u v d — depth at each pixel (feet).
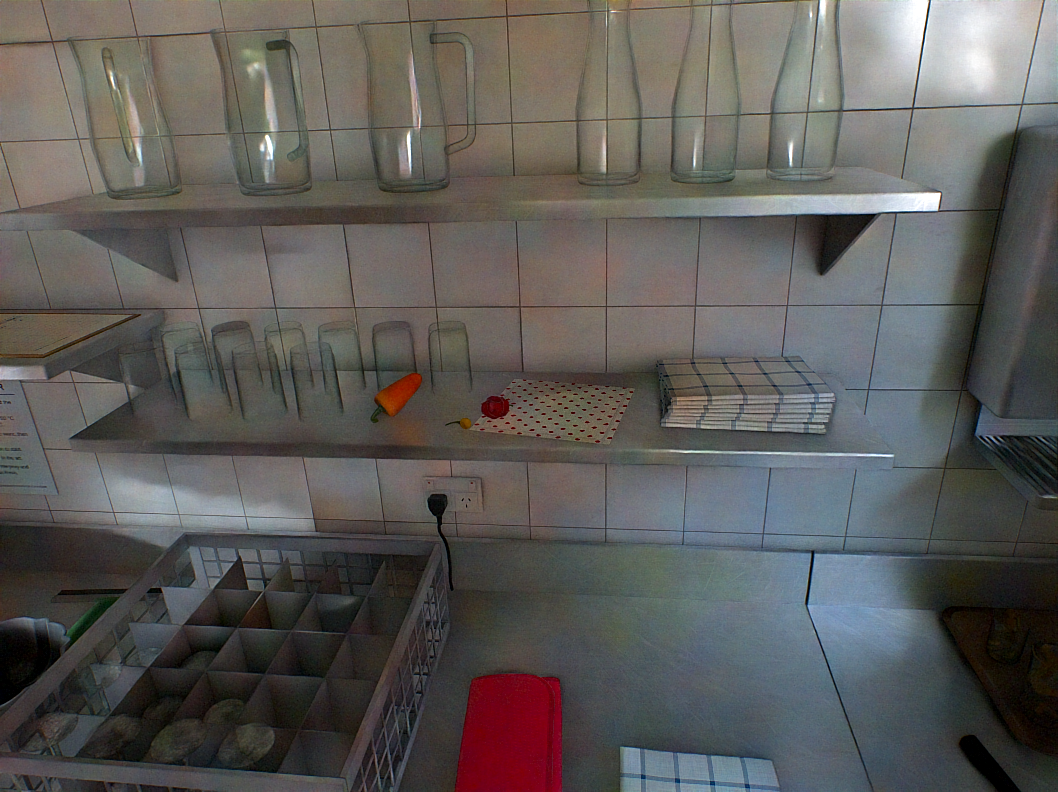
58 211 3.140
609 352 4.125
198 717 3.463
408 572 4.850
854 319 3.887
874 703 3.830
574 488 4.504
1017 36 3.295
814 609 4.534
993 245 3.658
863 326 3.896
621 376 4.094
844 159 3.583
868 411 4.080
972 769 3.442
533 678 3.952
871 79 3.432
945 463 4.148
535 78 3.605
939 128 3.479
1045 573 4.290
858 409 3.557
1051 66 3.325
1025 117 3.418
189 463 4.776
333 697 3.498
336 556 4.869
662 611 4.571
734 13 3.392
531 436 3.417
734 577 4.560
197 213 3.056
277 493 4.787
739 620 4.467
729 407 3.343
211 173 3.990
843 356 3.973
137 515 5.001
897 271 3.763
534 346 4.165
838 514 4.357
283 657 3.677
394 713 3.405
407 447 3.385
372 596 4.018
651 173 3.648
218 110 3.851
